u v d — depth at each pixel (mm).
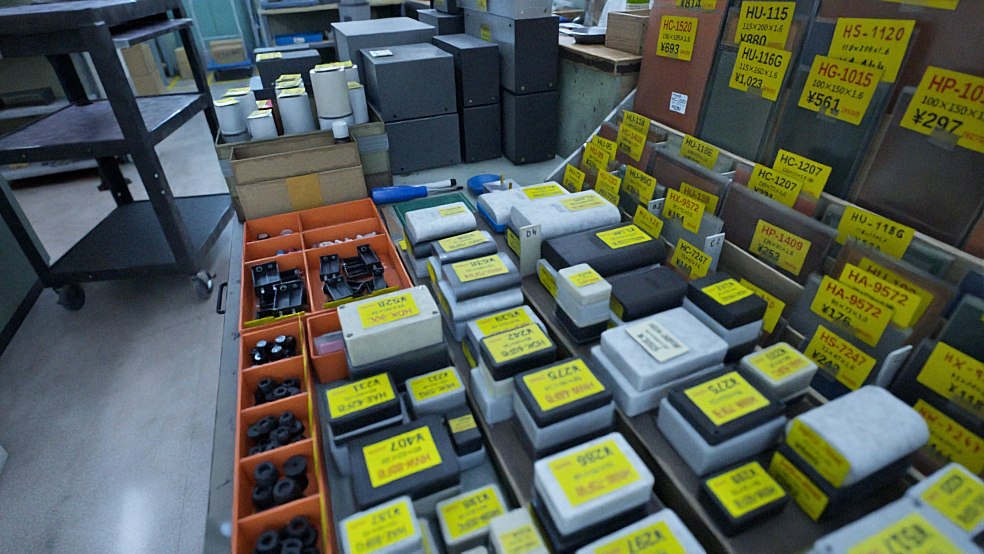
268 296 673
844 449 310
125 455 1372
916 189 476
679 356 408
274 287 656
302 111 875
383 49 1055
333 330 596
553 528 340
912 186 479
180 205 2314
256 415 472
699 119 730
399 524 339
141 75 4322
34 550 1148
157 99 2088
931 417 384
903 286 452
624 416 414
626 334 433
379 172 935
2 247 1866
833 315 481
